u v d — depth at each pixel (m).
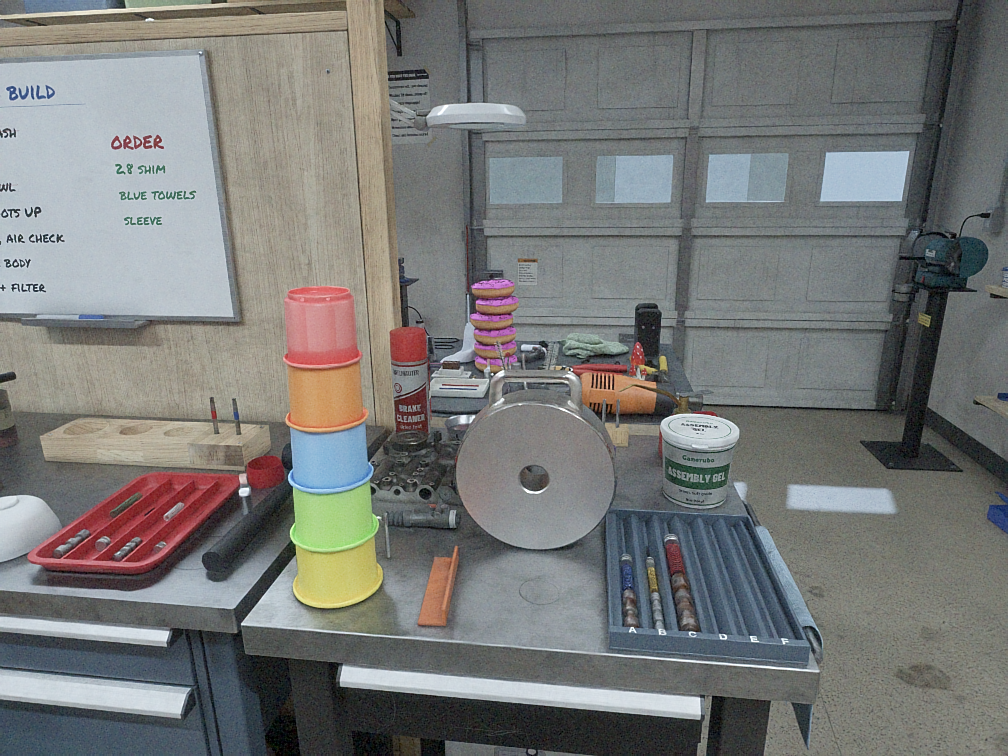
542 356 1.696
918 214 3.533
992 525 2.598
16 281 1.262
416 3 3.618
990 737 1.617
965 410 3.285
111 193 1.184
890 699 1.740
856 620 2.052
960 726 1.651
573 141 3.686
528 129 3.673
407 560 0.804
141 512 0.924
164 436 1.087
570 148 3.699
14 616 0.773
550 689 0.666
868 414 3.828
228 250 1.186
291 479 0.701
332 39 1.071
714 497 0.915
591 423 0.764
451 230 3.956
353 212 1.150
